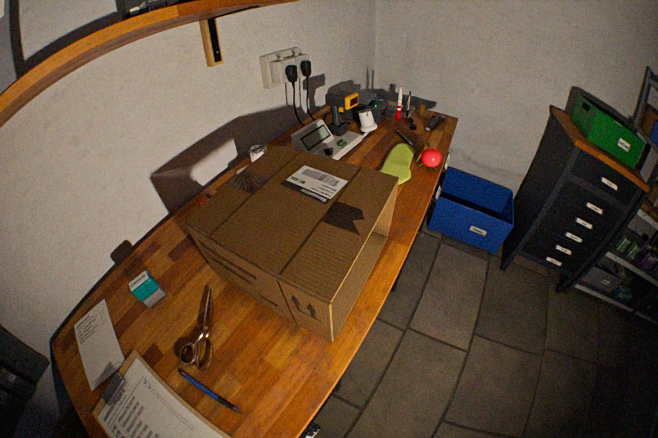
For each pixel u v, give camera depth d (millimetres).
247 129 863
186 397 310
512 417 690
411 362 1038
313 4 842
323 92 1181
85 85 321
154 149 564
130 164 512
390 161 784
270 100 903
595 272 933
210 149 749
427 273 1414
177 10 251
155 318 422
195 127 663
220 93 694
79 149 366
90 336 354
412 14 1193
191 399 308
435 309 1237
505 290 1252
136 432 225
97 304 422
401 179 716
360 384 981
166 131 578
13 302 207
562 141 850
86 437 289
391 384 966
